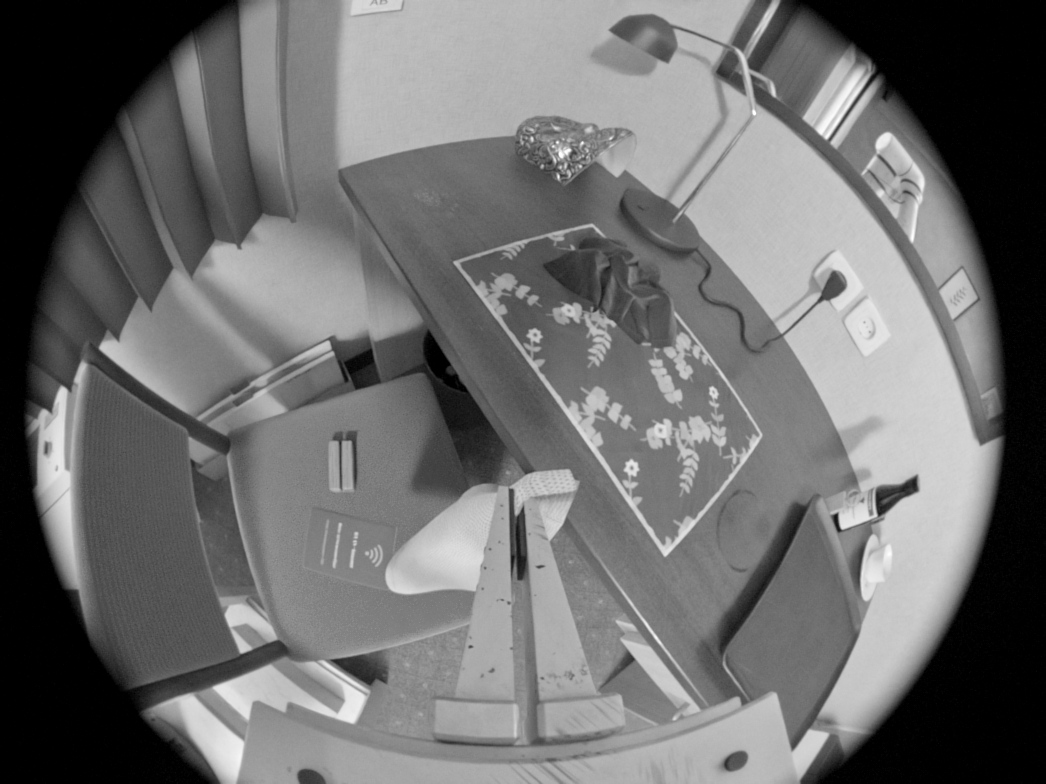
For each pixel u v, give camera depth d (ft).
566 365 1.245
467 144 1.803
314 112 1.167
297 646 1.298
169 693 0.312
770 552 1.118
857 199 0.863
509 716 0.174
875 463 1.312
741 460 1.260
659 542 1.049
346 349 3.272
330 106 1.197
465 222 1.456
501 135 2.109
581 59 1.628
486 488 1.169
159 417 0.992
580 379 1.234
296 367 2.741
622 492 1.096
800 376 1.629
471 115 1.811
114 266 0.634
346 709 1.831
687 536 1.080
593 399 1.213
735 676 0.827
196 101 0.418
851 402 1.424
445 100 1.596
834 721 1.352
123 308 0.797
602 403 1.215
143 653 0.318
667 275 1.621
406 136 1.715
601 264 1.394
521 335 1.254
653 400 1.269
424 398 2.082
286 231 1.762
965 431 0.547
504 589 0.300
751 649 0.901
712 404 1.336
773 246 1.533
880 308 1.034
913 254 0.646
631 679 2.622
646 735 0.166
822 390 1.612
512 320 1.273
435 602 1.625
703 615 0.963
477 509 0.558
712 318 1.576
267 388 2.506
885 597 1.142
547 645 0.246
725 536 1.108
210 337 1.900
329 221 1.945
